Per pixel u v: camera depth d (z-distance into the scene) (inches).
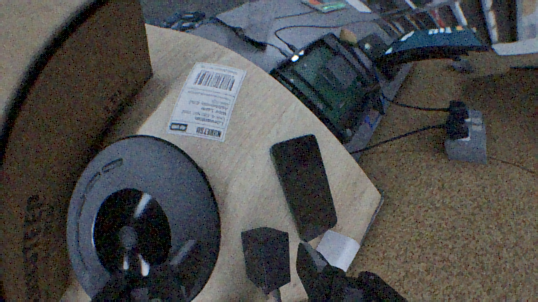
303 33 9.49
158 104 4.60
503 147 6.22
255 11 5.51
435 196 10.62
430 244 9.95
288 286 11.54
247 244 8.24
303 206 9.83
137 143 3.40
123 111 3.61
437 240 9.67
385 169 15.12
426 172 11.72
